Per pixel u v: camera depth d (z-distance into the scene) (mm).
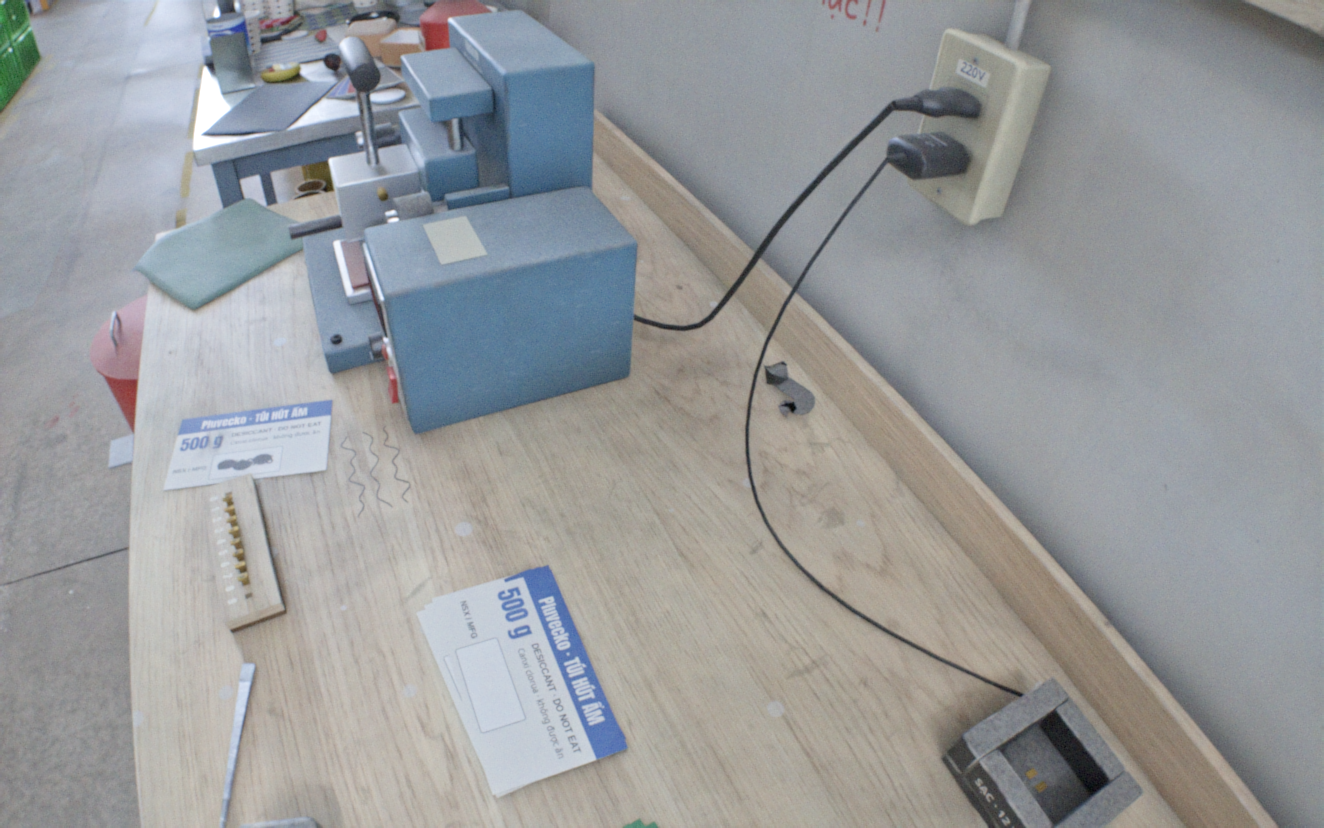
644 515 599
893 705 487
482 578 548
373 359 710
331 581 536
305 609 517
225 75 1119
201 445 624
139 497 578
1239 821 371
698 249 870
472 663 494
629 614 533
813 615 538
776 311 753
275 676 477
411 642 505
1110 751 419
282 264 839
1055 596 499
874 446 663
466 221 623
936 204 500
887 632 524
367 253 602
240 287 803
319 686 475
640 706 482
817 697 491
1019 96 417
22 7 3918
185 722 444
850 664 510
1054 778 434
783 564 570
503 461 632
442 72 666
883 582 561
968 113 433
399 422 659
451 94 623
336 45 1315
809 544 585
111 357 1269
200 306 775
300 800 418
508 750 452
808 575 559
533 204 650
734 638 522
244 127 1019
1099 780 414
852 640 524
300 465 615
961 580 564
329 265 789
